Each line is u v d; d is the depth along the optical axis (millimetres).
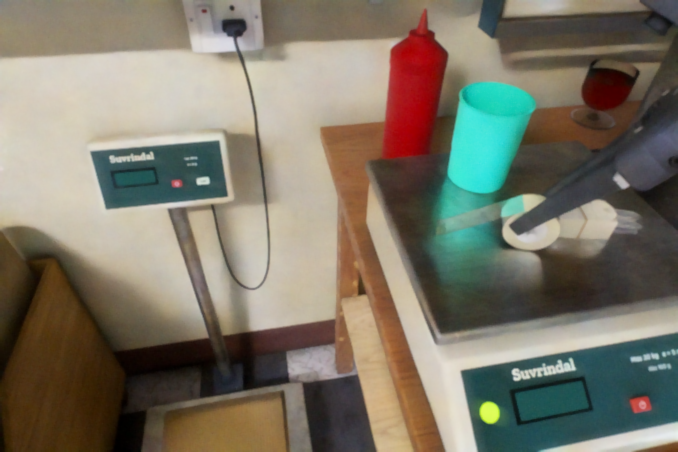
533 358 380
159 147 716
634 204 486
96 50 690
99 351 1084
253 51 737
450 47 797
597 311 381
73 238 922
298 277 1138
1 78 691
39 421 794
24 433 747
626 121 852
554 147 567
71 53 686
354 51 769
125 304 1084
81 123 763
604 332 396
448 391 368
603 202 449
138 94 748
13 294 831
